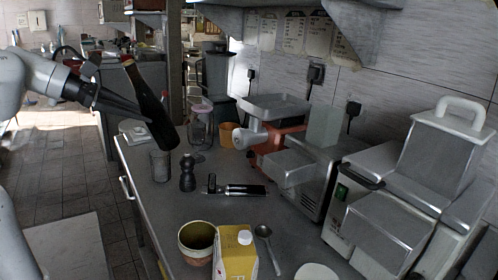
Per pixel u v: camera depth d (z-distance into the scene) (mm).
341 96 775
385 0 518
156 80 2210
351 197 520
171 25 2025
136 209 1272
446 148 394
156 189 786
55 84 474
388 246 372
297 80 922
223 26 1107
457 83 500
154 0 1895
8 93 387
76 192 2044
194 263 517
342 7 539
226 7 1079
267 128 804
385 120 667
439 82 533
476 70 461
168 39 2054
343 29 567
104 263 659
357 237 422
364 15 586
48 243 696
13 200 1867
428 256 393
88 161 2501
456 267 543
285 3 803
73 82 498
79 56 481
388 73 636
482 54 443
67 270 624
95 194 2042
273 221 687
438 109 435
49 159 2479
